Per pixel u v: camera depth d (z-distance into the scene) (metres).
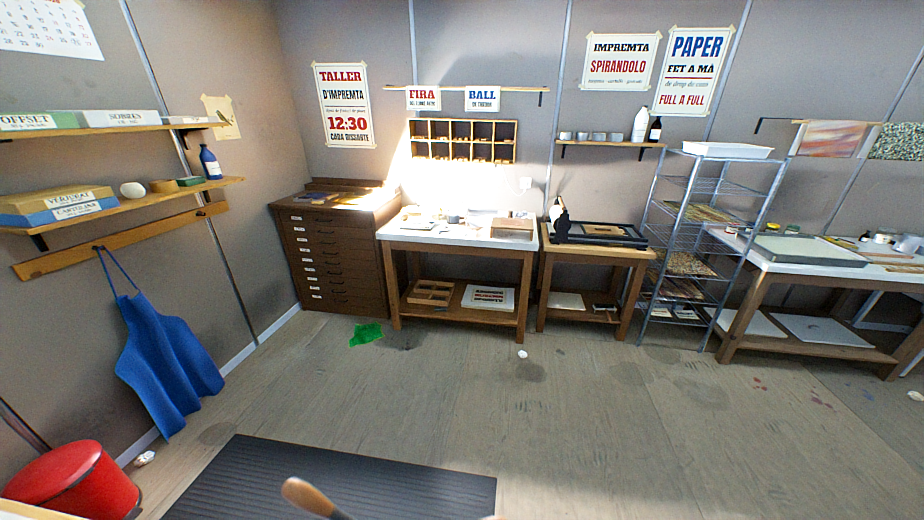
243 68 1.944
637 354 2.235
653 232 2.218
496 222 2.007
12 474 1.126
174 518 1.290
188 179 1.547
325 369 2.056
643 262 2.050
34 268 1.132
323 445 1.593
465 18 1.997
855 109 1.911
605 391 1.934
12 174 1.076
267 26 2.097
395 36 2.099
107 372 1.386
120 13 1.330
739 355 2.241
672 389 1.956
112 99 1.330
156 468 1.472
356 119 2.382
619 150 2.214
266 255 2.252
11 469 1.122
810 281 1.816
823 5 1.724
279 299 2.415
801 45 1.815
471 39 2.044
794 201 2.194
